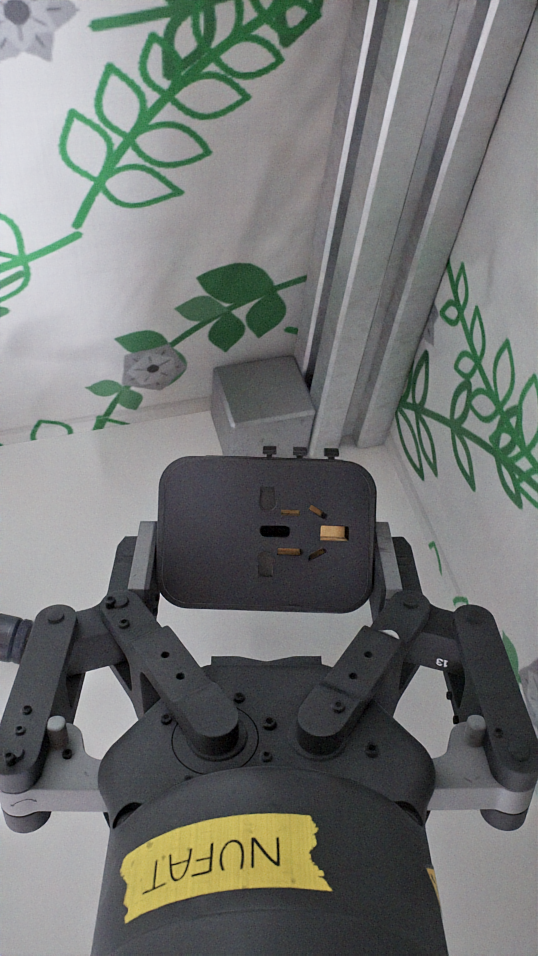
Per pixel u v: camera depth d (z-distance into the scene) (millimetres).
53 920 290
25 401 374
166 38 256
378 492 400
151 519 381
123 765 206
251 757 208
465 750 218
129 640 239
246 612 360
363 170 278
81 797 209
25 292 323
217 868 158
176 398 403
